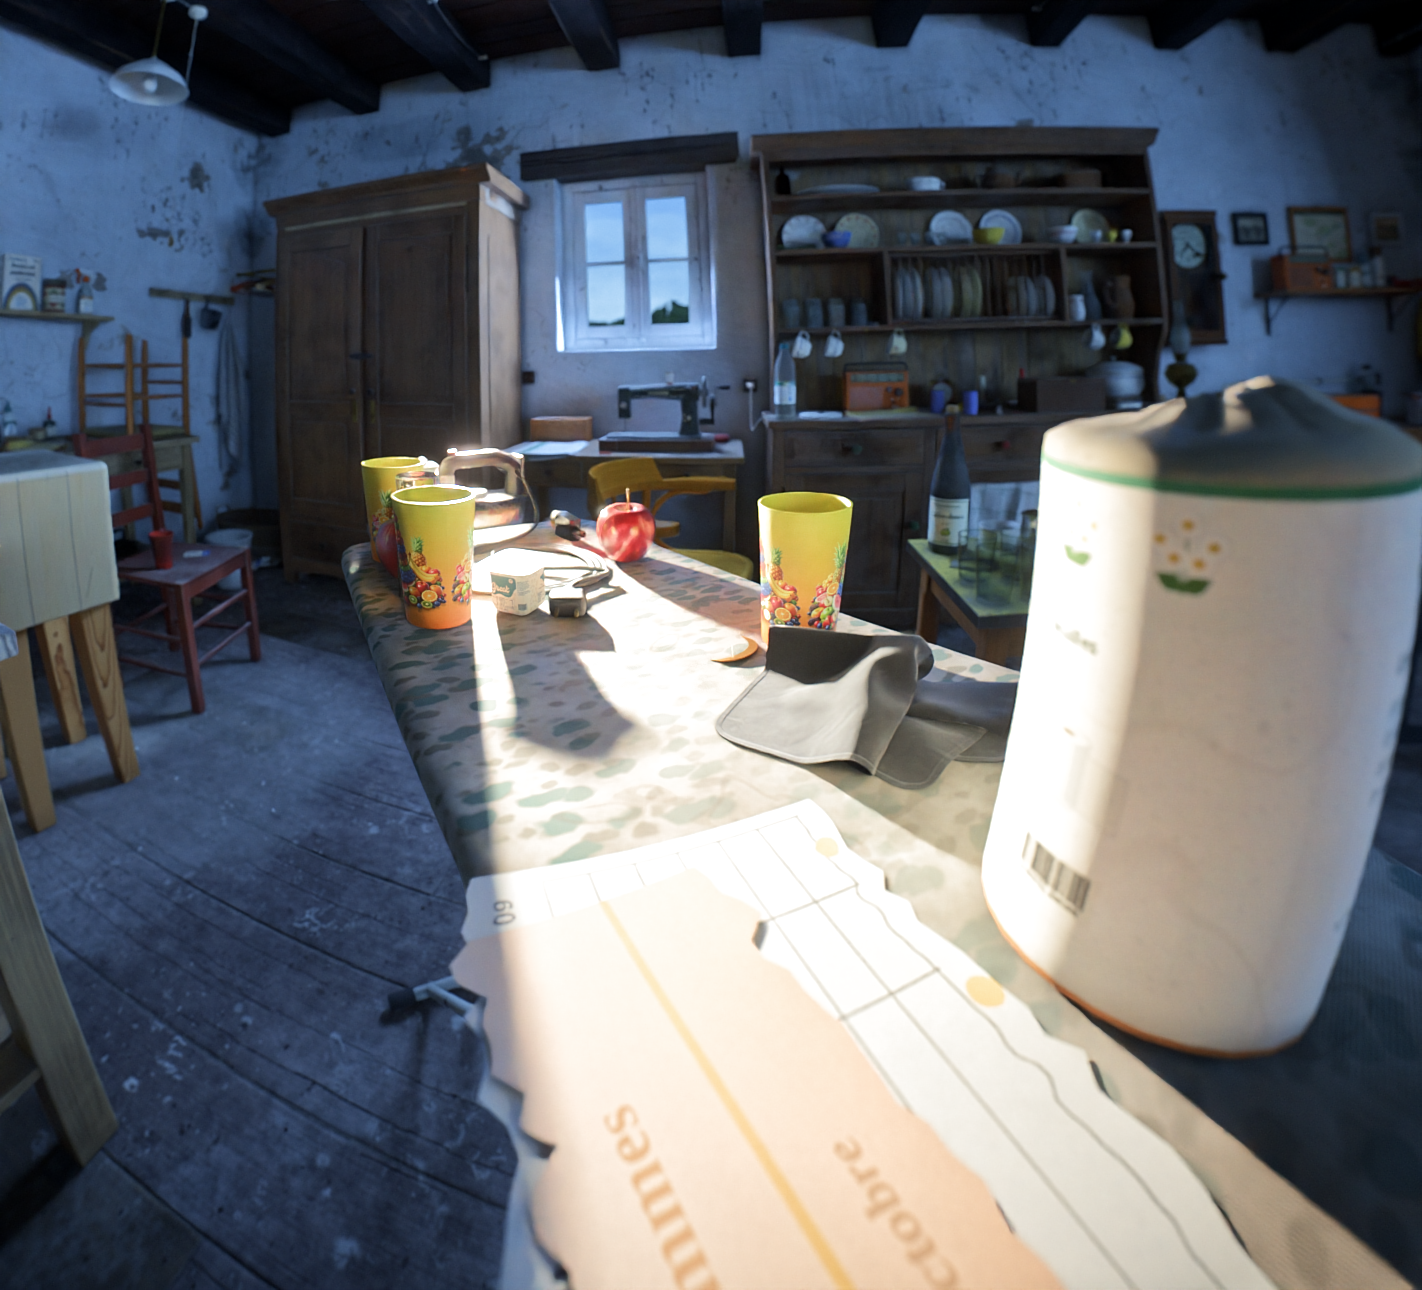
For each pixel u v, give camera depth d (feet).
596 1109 0.373
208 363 10.332
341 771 4.338
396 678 1.374
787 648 1.337
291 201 8.872
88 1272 0.893
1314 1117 0.211
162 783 3.824
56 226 7.313
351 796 4.021
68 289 7.537
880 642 1.178
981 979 0.447
